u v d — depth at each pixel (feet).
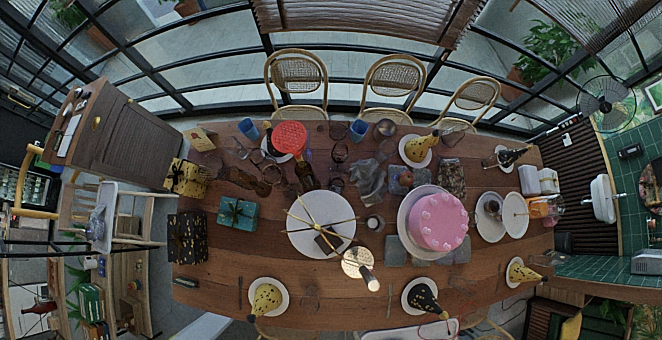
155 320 3.330
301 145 1.404
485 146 2.468
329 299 1.862
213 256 1.956
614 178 1.827
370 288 1.125
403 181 2.056
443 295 1.849
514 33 5.420
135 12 5.964
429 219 1.584
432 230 1.554
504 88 5.658
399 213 1.852
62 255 1.196
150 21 7.111
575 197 3.294
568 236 3.064
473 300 1.799
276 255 1.999
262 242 2.037
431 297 1.584
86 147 1.793
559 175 4.050
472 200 2.211
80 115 1.590
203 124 2.487
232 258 1.964
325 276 1.943
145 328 2.812
